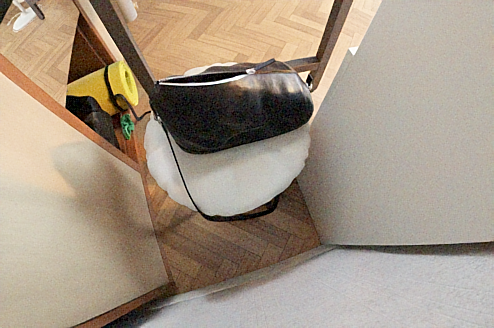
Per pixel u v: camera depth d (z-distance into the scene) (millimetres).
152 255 750
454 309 151
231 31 1168
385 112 327
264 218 919
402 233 371
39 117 366
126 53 533
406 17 212
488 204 186
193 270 869
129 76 932
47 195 348
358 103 389
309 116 493
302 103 457
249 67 426
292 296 430
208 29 1175
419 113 260
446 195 251
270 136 512
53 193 367
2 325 165
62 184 403
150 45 1153
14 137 287
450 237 256
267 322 336
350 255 577
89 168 530
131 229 666
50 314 254
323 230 818
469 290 162
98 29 773
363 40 307
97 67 875
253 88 405
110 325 593
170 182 496
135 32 1189
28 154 318
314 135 635
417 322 168
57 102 437
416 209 320
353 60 353
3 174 250
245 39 1150
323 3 1246
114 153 706
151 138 521
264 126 469
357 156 455
